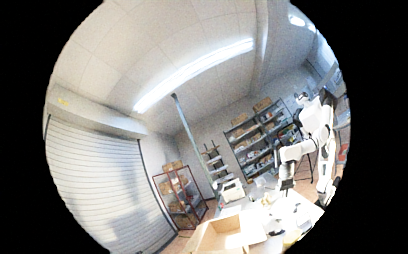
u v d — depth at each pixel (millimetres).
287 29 578
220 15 607
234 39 1013
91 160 680
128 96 1253
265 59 1276
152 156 2068
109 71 727
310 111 306
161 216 1150
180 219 1279
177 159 3003
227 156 2776
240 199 745
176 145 3444
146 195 1248
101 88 823
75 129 540
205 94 2136
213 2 409
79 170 408
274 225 177
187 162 3175
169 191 1531
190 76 1387
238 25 764
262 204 436
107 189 691
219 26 776
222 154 2845
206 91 2049
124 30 421
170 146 3043
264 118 2235
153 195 1377
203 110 2800
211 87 1984
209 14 586
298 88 2164
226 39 999
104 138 1066
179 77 1338
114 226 338
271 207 357
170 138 3309
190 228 1217
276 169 1889
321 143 157
